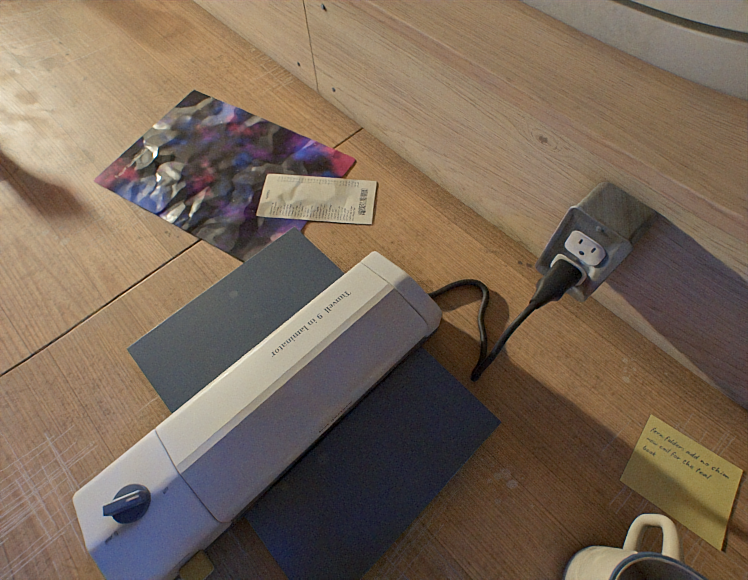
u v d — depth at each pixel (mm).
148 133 631
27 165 609
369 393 430
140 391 455
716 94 362
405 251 525
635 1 368
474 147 475
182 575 347
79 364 471
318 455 398
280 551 364
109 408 448
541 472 407
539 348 463
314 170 588
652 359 453
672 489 397
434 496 380
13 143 629
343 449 400
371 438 403
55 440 435
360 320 409
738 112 351
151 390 455
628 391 439
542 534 384
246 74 686
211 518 346
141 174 594
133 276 520
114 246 542
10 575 389
